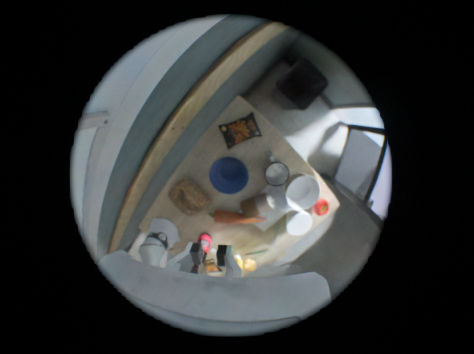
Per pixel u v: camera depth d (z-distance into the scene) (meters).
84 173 0.170
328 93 0.953
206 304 0.075
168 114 0.354
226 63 0.332
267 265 1.781
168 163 0.758
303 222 0.585
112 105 0.157
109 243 0.592
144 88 0.196
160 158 0.509
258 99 1.186
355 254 1.673
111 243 0.587
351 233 1.539
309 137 1.243
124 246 1.243
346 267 1.780
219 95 0.603
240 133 0.543
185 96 0.352
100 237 0.422
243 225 0.715
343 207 1.429
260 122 0.561
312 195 0.597
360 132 0.983
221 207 0.692
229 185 0.633
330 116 1.154
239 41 0.288
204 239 0.690
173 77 0.241
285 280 0.090
